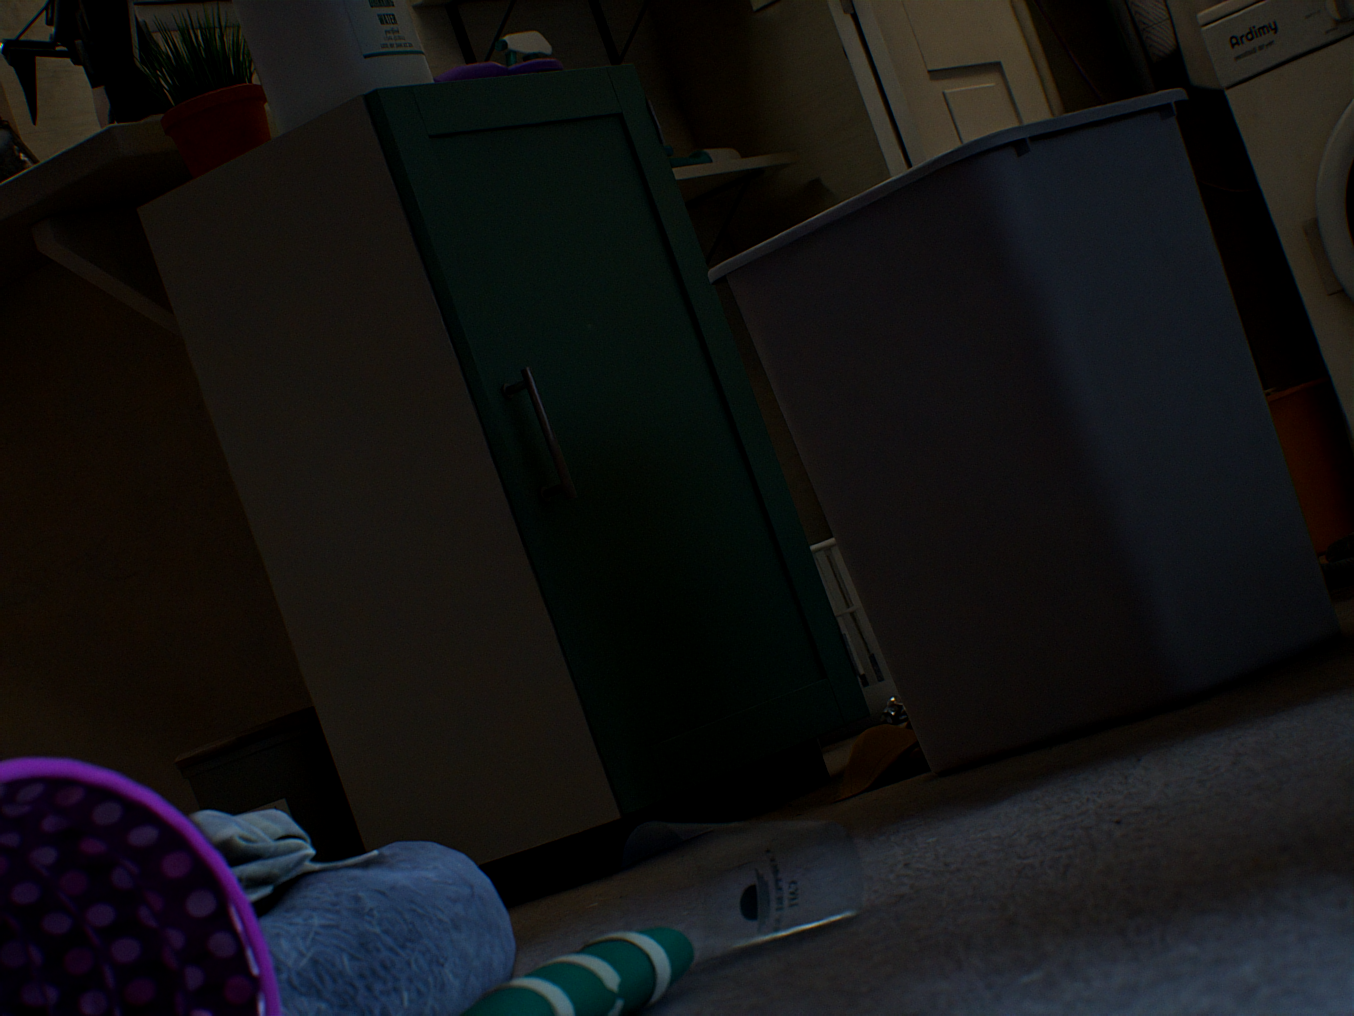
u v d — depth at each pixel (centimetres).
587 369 360.6
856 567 311.6
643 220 377.1
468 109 357.3
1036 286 288.6
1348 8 517.7
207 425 407.0
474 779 353.4
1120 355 292.0
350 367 353.7
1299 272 530.7
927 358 298.1
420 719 356.1
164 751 419.1
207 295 362.7
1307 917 132.3
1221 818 182.4
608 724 343.7
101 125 406.7
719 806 367.4
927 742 311.2
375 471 354.1
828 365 307.0
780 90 539.4
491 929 204.1
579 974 184.4
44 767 153.1
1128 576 288.8
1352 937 122.9
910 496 304.2
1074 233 291.9
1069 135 294.2
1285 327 613.0
